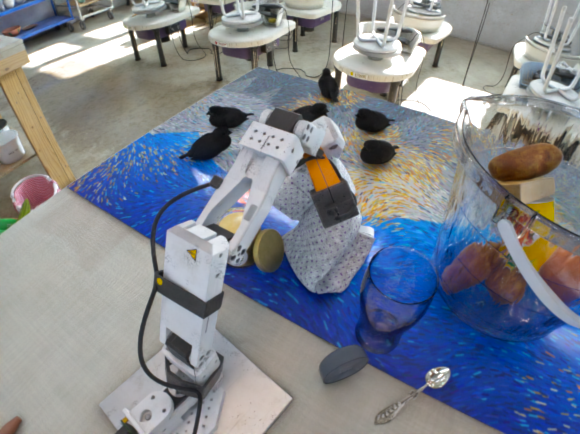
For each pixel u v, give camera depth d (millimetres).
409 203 681
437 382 441
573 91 1745
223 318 512
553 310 327
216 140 746
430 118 916
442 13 3797
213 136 746
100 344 477
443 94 2779
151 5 2871
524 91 1957
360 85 2241
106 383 438
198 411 339
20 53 1385
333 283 529
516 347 473
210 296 294
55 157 1806
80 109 2598
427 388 437
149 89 2803
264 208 317
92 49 3605
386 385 445
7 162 1693
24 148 1804
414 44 2248
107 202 678
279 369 460
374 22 2141
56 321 498
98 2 4707
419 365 459
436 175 744
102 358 462
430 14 2720
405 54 2265
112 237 619
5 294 527
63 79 3045
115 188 708
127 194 695
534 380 437
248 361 457
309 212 540
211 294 294
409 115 923
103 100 2691
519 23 3413
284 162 312
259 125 328
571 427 390
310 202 547
